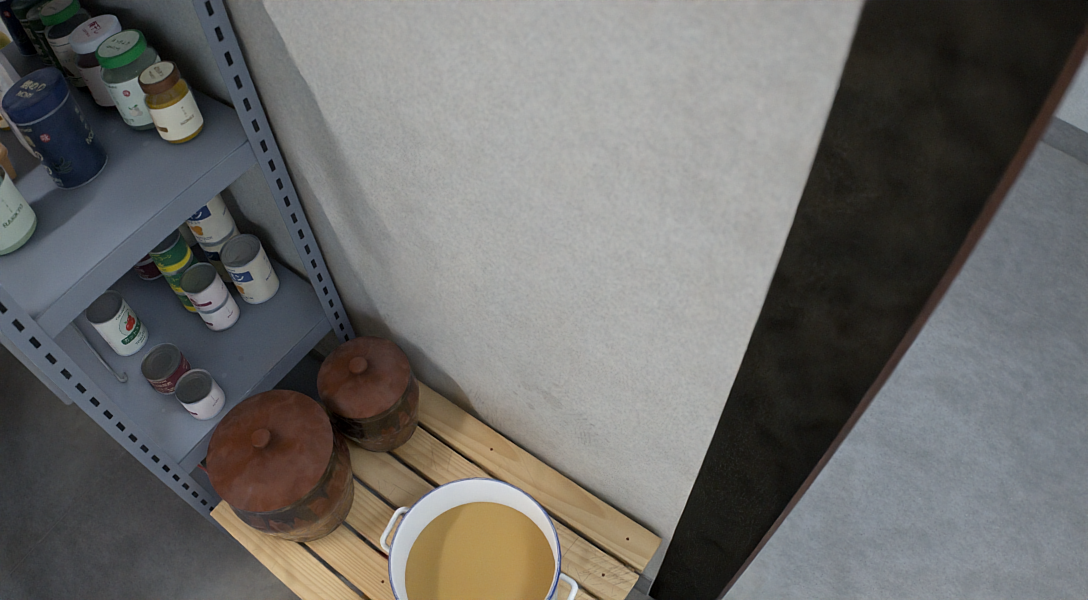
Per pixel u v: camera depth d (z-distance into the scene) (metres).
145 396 1.218
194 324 1.305
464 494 1.080
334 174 0.983
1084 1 0.301
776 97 0.472
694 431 0.875
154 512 1.638
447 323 1.110
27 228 0.856
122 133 0.985
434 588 1.036
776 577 1.516
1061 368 1.781
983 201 0.424
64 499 1.656
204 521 1.625
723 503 0.967
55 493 1.665
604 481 1.180
